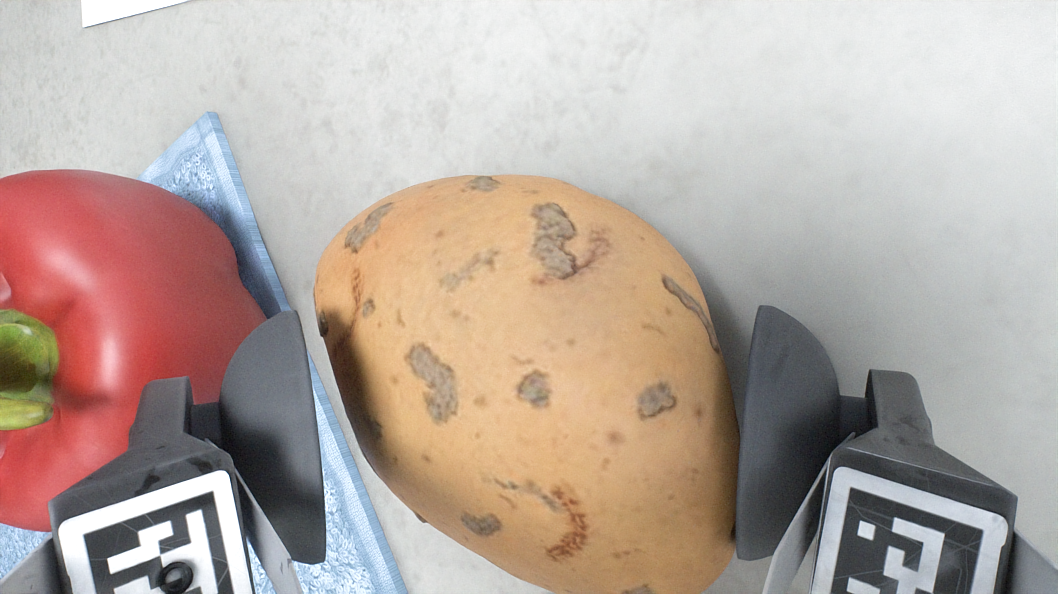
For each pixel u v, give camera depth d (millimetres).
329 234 217
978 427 141
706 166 163
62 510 87
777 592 90
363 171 209
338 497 216
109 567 89
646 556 123
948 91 140
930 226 143
